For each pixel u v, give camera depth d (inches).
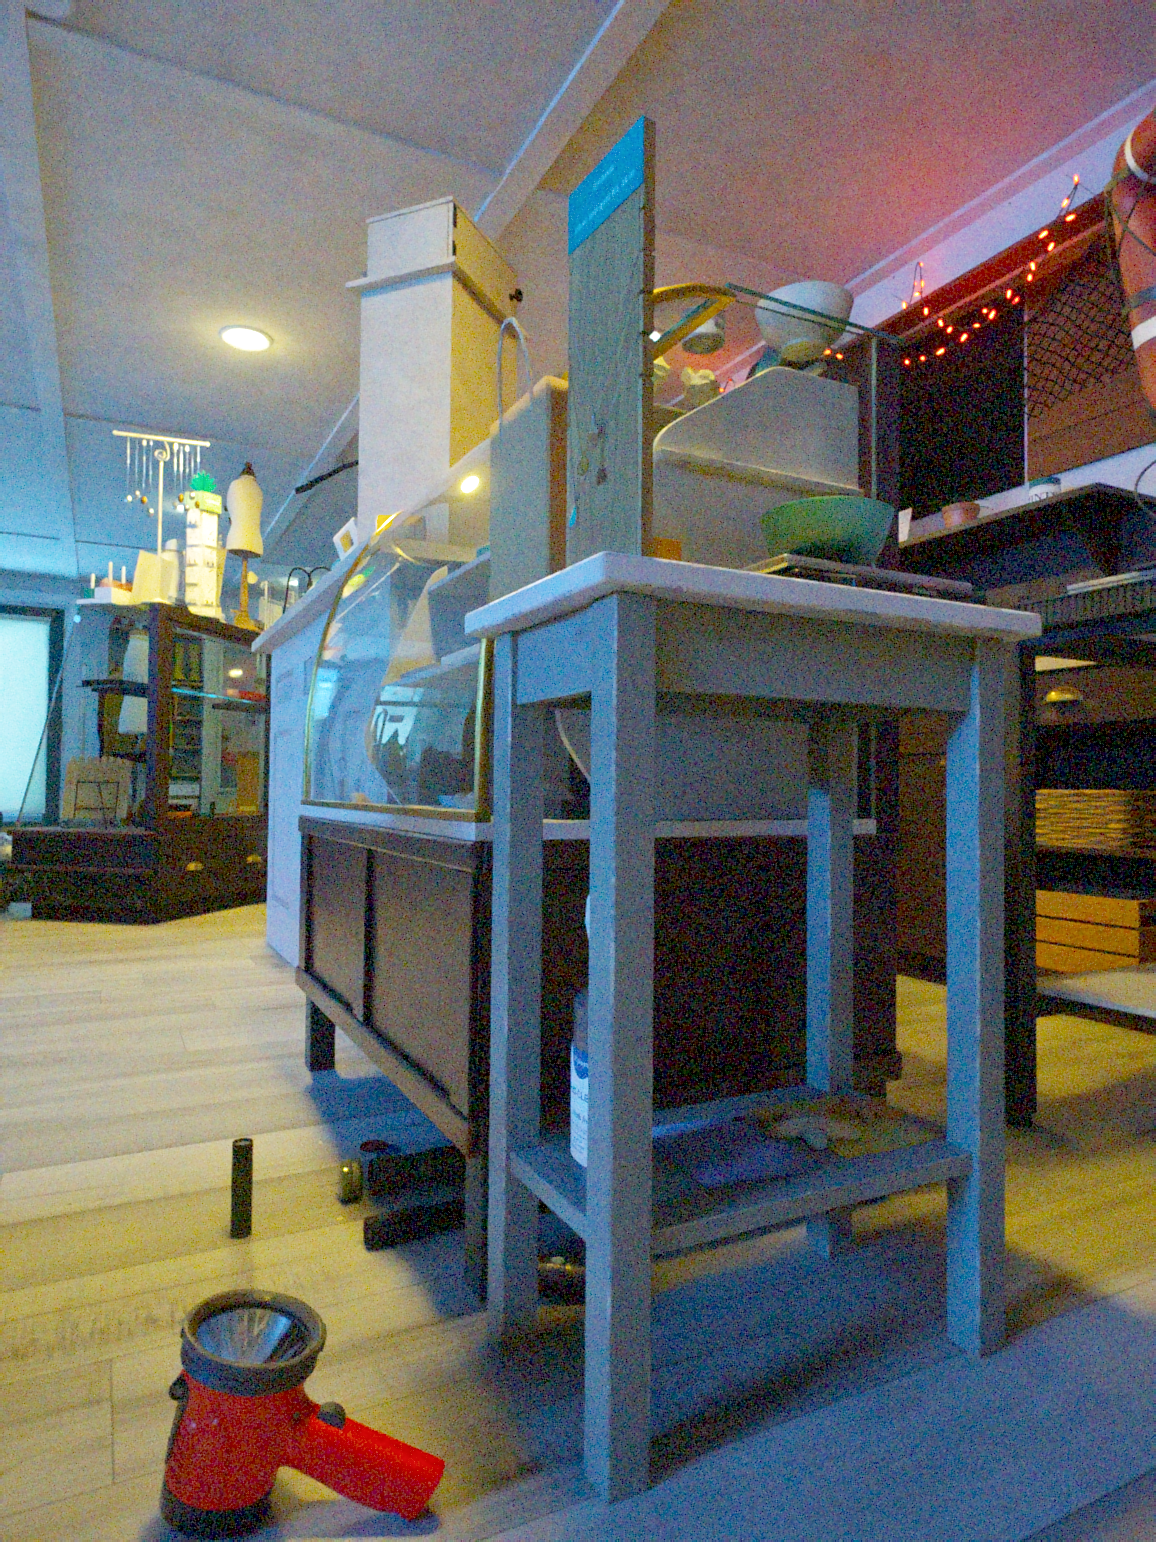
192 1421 26.71
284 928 117.86
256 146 95.30
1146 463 97.64
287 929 116.01
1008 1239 45.25
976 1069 35.99
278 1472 29.39
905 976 109.75
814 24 79.42
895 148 94.61
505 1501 28.29
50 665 297.42
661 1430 31.50
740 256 113.54
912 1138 37.31
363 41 81.73
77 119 91.70
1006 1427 31.83
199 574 157.01
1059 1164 54.49
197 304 126.74
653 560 28.33
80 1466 29.56
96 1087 66.51
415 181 100.54
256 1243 44.08
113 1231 45.12
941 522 121.39
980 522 103.82
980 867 36.16
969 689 36.52
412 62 84.04
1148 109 87.96
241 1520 26.65
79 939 129.77
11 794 291.23
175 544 161.67
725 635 31.12
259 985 101.08
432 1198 49.11
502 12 78.53
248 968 110.42
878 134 92.62
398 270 84.03
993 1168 36.18
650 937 29.17
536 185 100.90
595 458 31.23
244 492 171.37
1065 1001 62.58
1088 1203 49.33
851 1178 33.48
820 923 43.90
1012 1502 28.46
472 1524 27.39
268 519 228.62
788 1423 31.91
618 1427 28.32
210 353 141.08
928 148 94.56
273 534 239.75
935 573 121.82
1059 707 89.92
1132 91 86.61
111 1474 29.23
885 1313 38.72
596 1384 28.81
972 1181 36.04
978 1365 35.26
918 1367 35.10
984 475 115.00
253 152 96.21
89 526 236.49
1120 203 60.23
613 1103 28.45
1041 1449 30.78
